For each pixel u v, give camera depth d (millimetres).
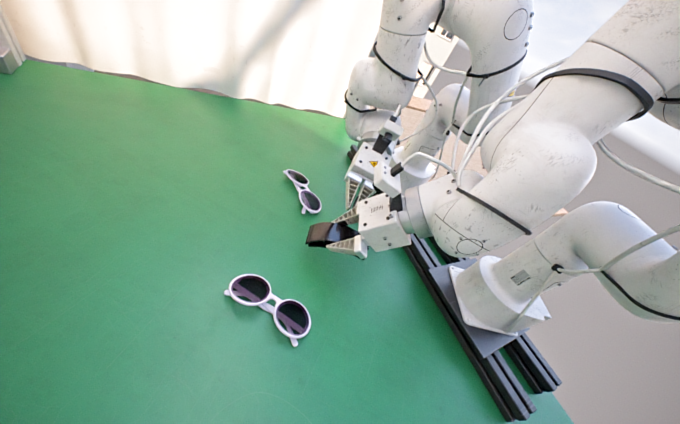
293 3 655
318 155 738
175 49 633
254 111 766
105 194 414
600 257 318
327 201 615
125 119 542
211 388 303
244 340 349
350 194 467
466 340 474
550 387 449
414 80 430
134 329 312
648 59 188
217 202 488
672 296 245
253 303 360
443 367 437
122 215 401
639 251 290
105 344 293
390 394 375
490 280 455
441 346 463
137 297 336
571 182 213
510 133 249
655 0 183
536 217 239
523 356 484
